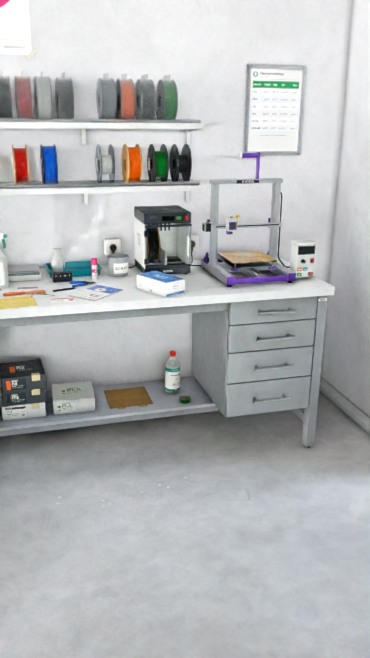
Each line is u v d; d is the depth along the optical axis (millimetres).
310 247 3175
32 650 2130
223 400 3220
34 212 3300
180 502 2936
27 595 2368
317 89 3503
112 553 2596
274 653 2131
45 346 3549
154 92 3060
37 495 2975
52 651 2127
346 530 2757
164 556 2583
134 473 3163
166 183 3234
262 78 3395
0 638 2176
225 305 3011
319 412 3823
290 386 3255
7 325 2756
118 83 3067
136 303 2850
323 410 3849
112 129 3274
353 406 3722
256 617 2280
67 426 3276
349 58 3481
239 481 3107
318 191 3700
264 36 3333
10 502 2920
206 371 3465
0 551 2599
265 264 3234
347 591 2409
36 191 3022
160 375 3803
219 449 3395
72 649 2136
